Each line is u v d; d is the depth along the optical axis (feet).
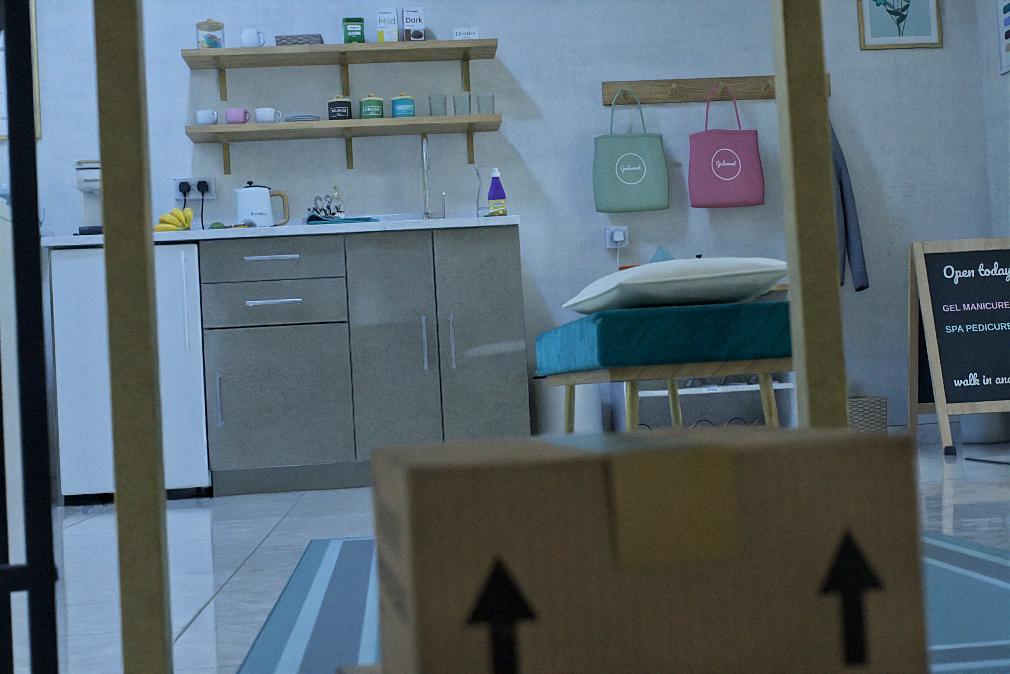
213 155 16.341
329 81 16.500
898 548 1.679
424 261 14.873
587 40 16.794
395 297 14.828
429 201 16.331
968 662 4.611
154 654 3.393
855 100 17.050
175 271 14.620
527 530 1.598
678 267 7.648
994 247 15.554
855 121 17.038
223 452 14.596
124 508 3.402
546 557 1.599
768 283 7.759
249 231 14.645
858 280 16.307
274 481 14.855
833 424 3.566
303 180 16.419
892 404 16.914
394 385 14.784
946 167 17.111
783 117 3.643
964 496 10.258
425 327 14.713
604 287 7.887
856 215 16.434
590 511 1.612
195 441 14.557
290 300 14.606
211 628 6.259
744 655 1.633
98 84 3.444
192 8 16.399
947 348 15.242
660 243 16.757
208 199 16.312
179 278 14.620
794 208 3.591
